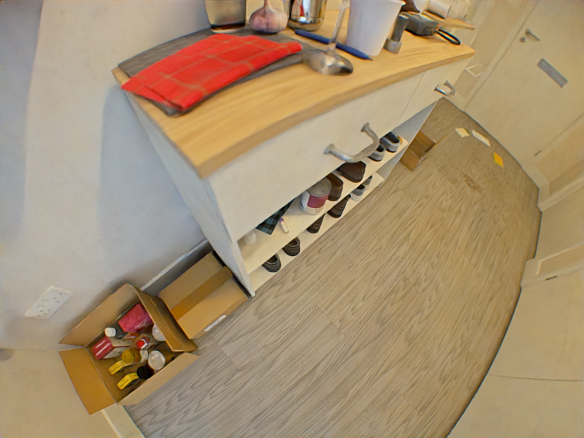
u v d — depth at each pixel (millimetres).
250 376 827
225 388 803
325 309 939
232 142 169
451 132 1479
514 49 878
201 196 274
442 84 446
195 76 200
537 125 1100
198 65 212
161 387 783
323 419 763
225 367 836
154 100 187
